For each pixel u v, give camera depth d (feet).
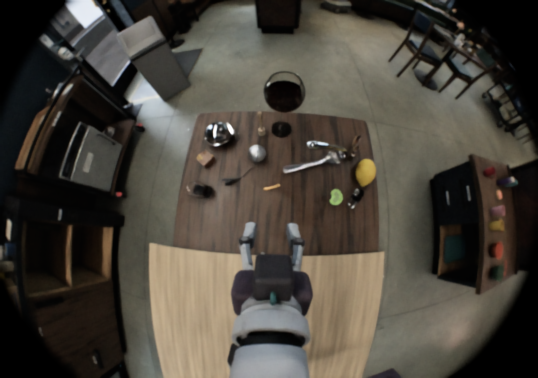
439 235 3.294
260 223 1.475
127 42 2.656
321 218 1.458
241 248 0.528
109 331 2.592
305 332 0.225
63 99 1.885
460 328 2.475
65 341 1.286
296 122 1.700
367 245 1.372
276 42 5.551
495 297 2.439
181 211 1.534
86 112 3.385
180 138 4.553
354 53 5.288
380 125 4.370
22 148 1.576
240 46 5.574
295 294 0.309
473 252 2.843
